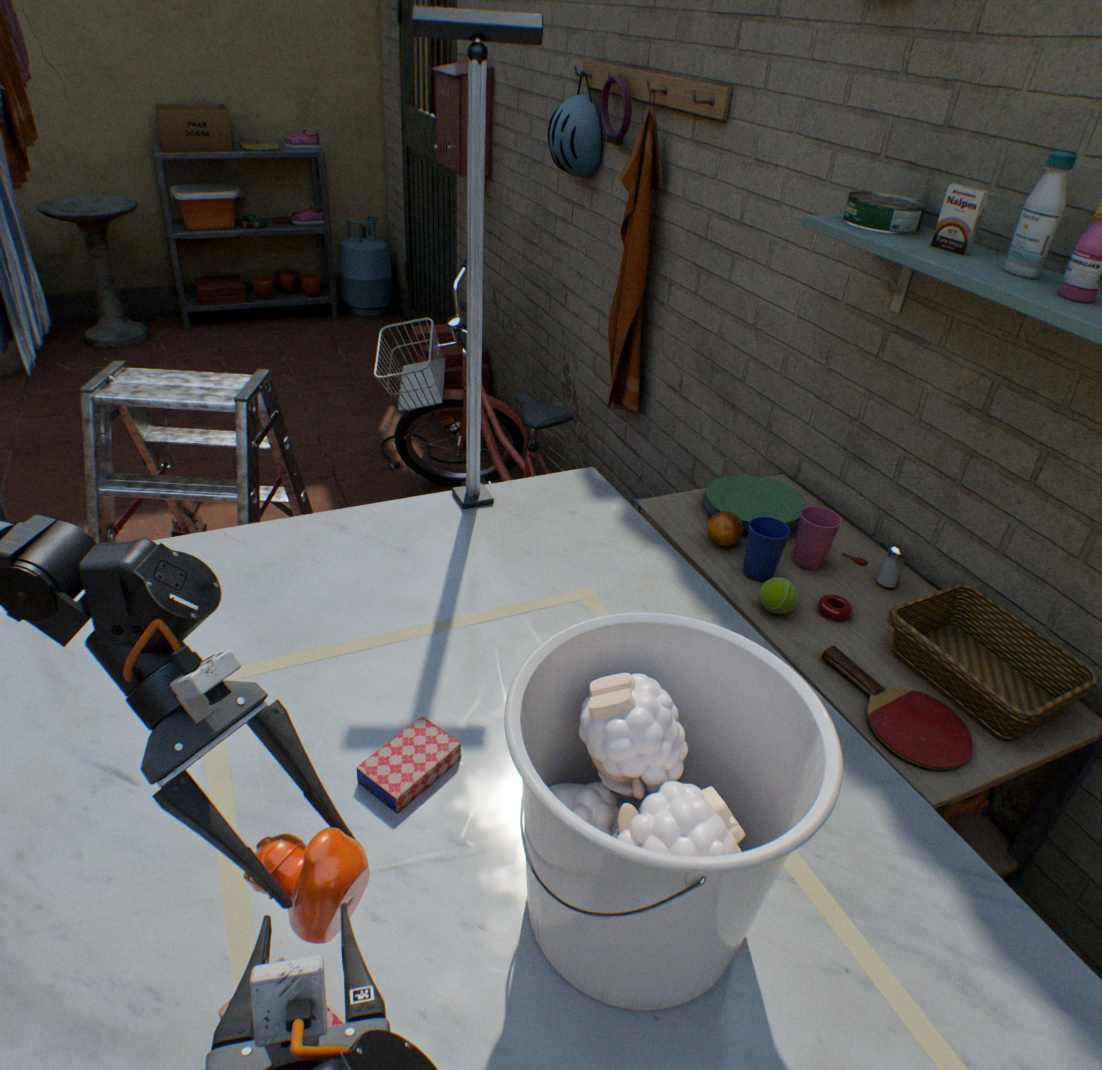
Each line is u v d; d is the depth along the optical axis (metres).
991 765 1.167
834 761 0.640
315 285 4.712
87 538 0.606
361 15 4.302
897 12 1.396
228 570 1.221
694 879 0.557
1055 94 1.176
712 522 1.578
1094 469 1.225
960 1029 0.723
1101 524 1.230
